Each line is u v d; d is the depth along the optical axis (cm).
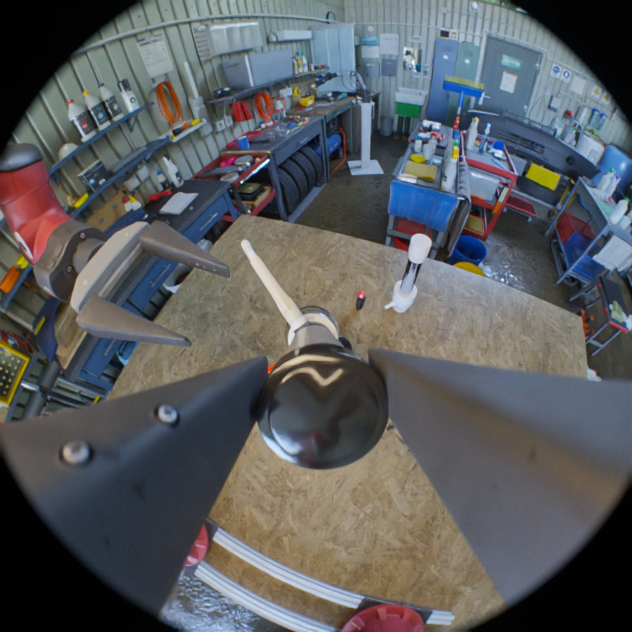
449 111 260.7
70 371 67.0
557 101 171.8
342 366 6.6
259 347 74.2
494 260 190.6
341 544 42.4
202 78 117.8
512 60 169.1
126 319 17.9
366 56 262.2
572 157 145.5
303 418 6.5
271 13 123.5
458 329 71.2
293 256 93.7
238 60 115.9
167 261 108.7
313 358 6.6
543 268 181.4
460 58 187.0
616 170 156.2
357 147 310.1
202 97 127.8
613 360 120.7
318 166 225.0
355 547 41.6
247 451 57.4
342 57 228.0
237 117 162.2
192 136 139.0
